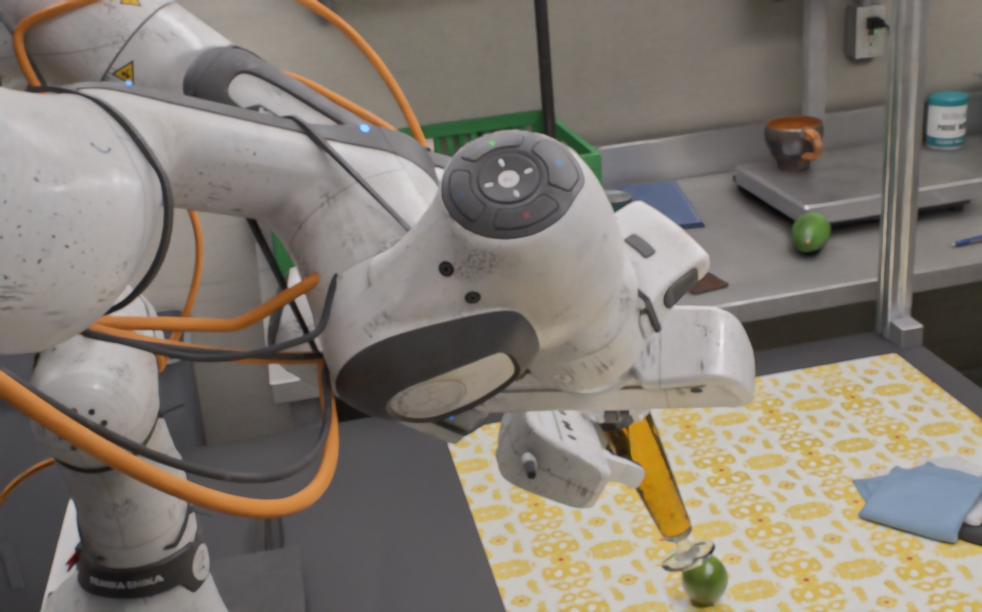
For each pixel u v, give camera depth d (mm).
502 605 1311
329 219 638
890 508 1389
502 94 2482
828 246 2145
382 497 1546
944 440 1555
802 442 1582
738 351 738
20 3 858
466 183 579
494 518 1475
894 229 1779
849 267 2042
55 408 404
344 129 660
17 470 2227
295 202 650
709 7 2511
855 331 2909
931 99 2618
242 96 834
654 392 768
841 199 2171
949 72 2697
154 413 1063
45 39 862
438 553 1415
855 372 1759
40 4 855
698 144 2591
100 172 467
